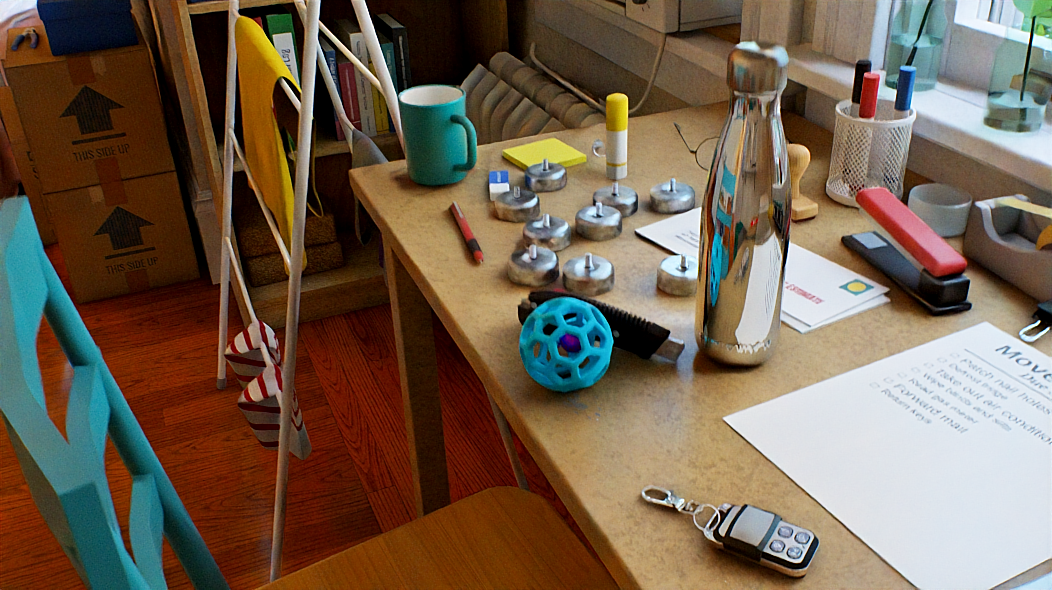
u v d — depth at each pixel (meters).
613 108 1.107
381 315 2.358
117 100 2.282
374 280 2.350
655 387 0.779
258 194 1.578
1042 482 0.663
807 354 0.812
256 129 1.644
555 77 1.814
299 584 0.999
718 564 0.610
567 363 0.737
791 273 0.926
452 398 2.047
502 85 1.856
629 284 0.927
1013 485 0.661
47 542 1.714
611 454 0.708
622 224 1.042
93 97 2.258
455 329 0.878
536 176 1.119
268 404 1.549
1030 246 0.917
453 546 1.038
